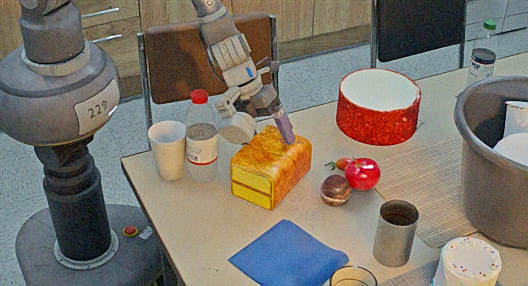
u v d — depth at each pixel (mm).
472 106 1355
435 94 1781
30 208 2487
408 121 1576
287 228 1354
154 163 1526
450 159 1547
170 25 1873
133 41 2872
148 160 1534
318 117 1683
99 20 2742
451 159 1547
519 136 1244
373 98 1579
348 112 1586
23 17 1471
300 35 3261
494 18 3606
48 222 2055
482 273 1142
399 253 1258
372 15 2105
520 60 1950
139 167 1513
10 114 1504
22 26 1467
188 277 1254
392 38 2150
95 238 1874
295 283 1232
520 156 1221
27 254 1941
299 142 1445
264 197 1392
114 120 2961
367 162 1425
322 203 1427
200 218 1384
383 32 2129
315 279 1234
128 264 1925
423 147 1583
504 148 1244
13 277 2204
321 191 1420
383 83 1633
